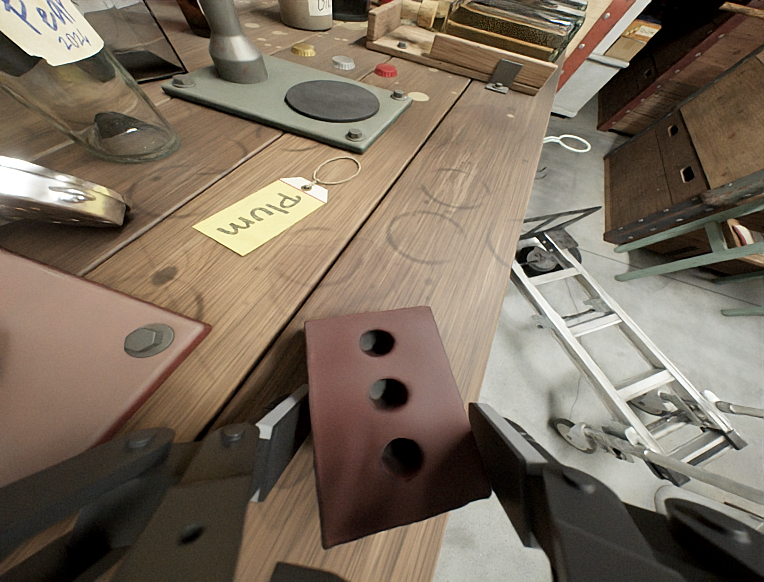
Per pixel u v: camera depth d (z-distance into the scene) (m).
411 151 0.216
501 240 0.175
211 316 0.124
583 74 1.722
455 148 0.227
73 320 0.106
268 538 0.088
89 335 0.104
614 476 0.790
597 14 0.863
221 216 0.155
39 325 0.103
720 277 1.308
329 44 0.312
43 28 0.104
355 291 0.141
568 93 1.851
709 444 0.632
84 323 0.106
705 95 1.253
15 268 0.114
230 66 0.208
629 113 1.841
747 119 0.992
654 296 1.190
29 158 0.162
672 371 0.721
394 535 0.092
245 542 0.087
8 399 0.090
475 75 0.305
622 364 0.990
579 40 0.936
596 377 0.682
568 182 1.588
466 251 0.166
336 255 0.154
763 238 0.902
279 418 0.065
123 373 0.098
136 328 0.107
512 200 0.199
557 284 1.157
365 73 0.283
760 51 1.101
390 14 0.309
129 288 0.127
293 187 0.176
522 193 0.205
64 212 0.111
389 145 0.217
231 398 0.115
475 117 0.261
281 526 0.090
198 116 0.206
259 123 0.211
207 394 0.107
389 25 0.321
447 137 0.235
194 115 0.206
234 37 0.195
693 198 1.015
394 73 0.284
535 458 0.054
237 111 0.205
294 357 0.119
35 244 0.133
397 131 0.230
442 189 0.195
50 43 0.107
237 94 0.213
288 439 0.068
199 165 0.177
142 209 0.152
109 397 0.094
